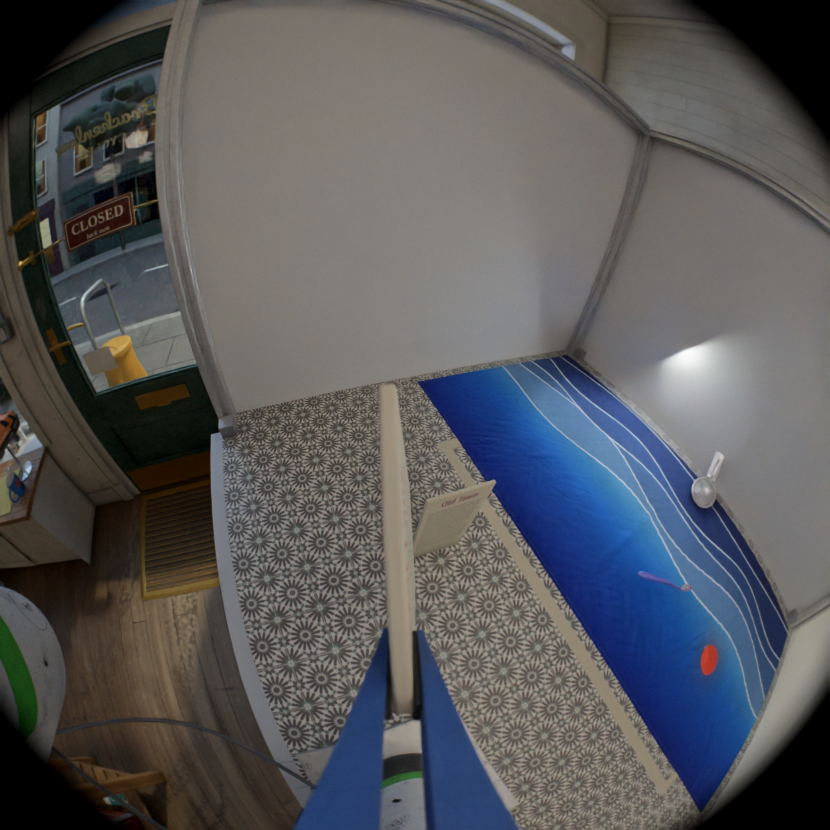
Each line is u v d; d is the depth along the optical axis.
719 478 0.647
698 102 0.366
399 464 0.085
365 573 0.467
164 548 1.135
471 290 0.752
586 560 0.507
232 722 0.658
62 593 0.714
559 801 0.153
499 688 0.337
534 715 0.298
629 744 0.211
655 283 0.745
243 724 0.666
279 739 0.245
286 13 0.150
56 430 0.809
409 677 0.062
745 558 0.465
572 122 0.471
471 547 0.521
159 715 0.544
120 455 1.107
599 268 0.895
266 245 0.474
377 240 0.562
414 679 0.066
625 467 0.702
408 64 0.309
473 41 0.281
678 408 0.775
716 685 0.230
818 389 0.273
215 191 0.363
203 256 0.430
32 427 0.692
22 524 0.545
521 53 0.309
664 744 0.177
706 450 0.691
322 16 0.179
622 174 0.629
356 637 0.387
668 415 0.816
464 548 0.518
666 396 0.812
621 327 0.919
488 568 0.492
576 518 0.579
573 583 0.471
